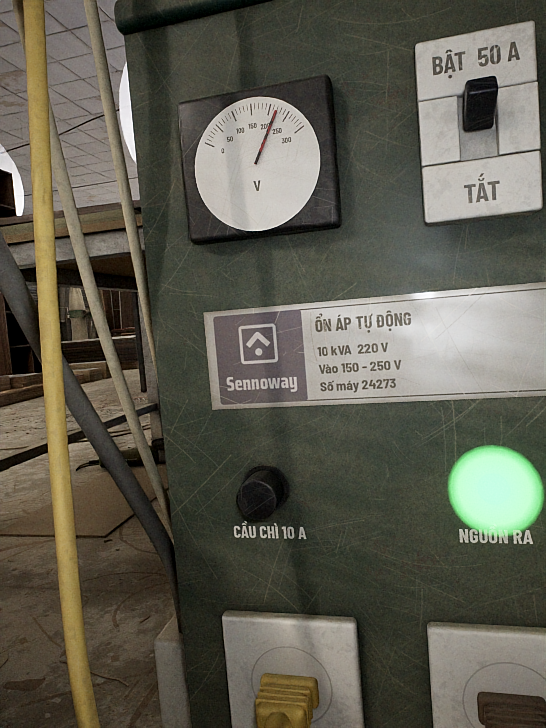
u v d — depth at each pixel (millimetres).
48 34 6807
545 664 290
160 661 405
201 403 334
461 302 292
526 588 298
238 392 327
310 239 309
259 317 320
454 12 280
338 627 317
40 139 220
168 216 328
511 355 288
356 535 318
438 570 308
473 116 260
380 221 298
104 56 345
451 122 270
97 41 342
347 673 318
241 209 302
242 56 308
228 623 334
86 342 6910
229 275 322
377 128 294
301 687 314
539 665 291
